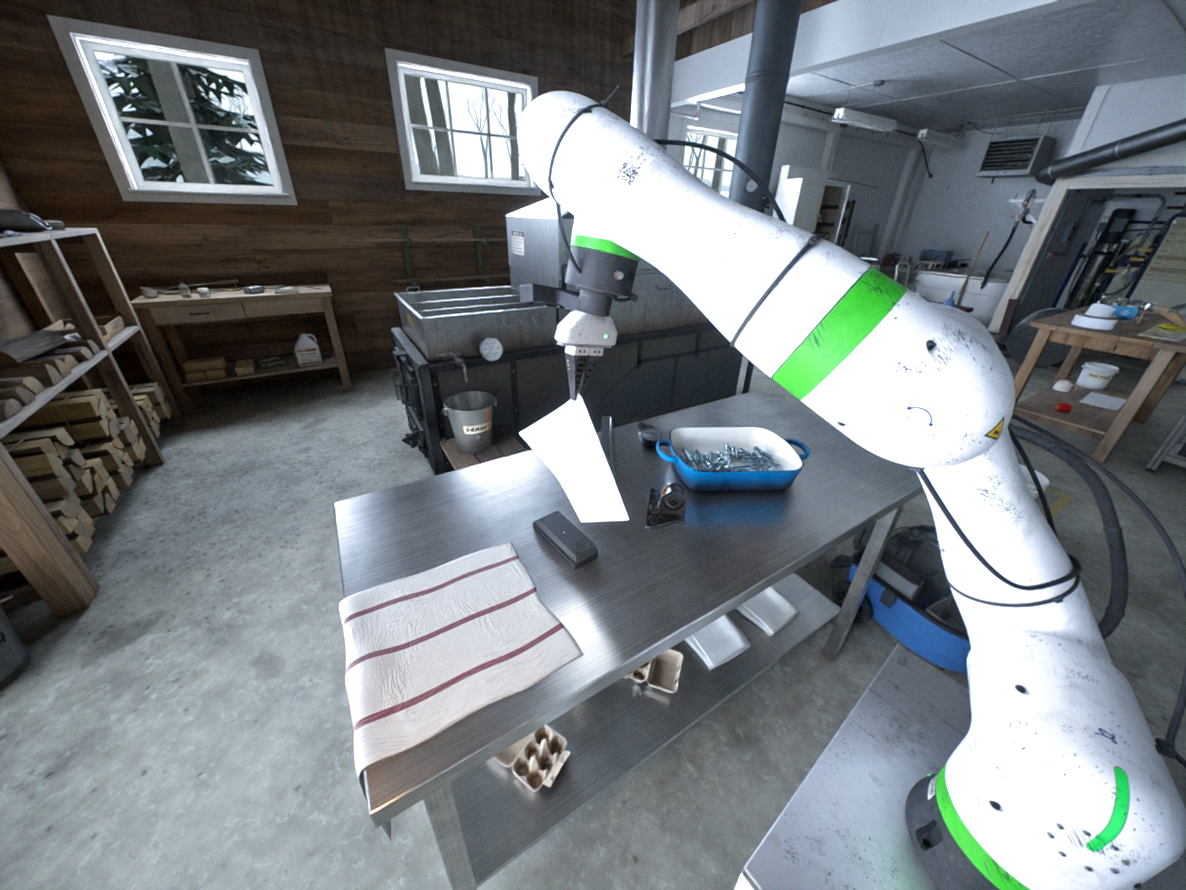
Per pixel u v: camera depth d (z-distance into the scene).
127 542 2.045
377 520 0.945
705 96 4.220
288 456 2.780
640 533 0.930
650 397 3.205
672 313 3.015
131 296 3.183
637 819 1.161
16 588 1.666
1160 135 4.043
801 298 0.345
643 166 0.401
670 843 1.119
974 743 0.446
